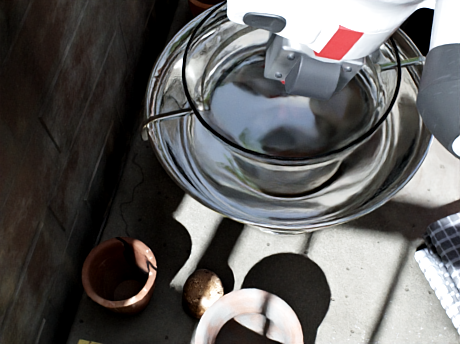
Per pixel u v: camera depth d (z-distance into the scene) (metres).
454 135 0.435
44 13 0.627
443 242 0.722
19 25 0.588
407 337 0.736
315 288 0.766
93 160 0.818
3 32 0.553
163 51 0.733
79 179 0.777
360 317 0.749
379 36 0.514
